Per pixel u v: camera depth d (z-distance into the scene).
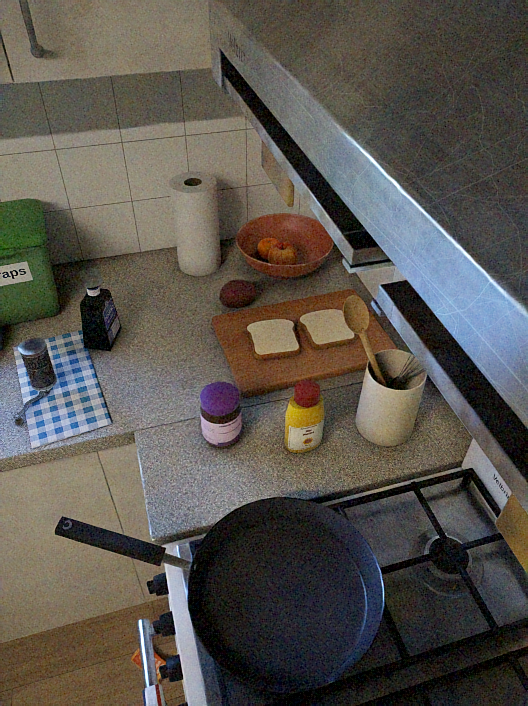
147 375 1.175
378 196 0.211
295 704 0.717
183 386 1.153
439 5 0.230
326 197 0.287
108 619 1.695
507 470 0.170
